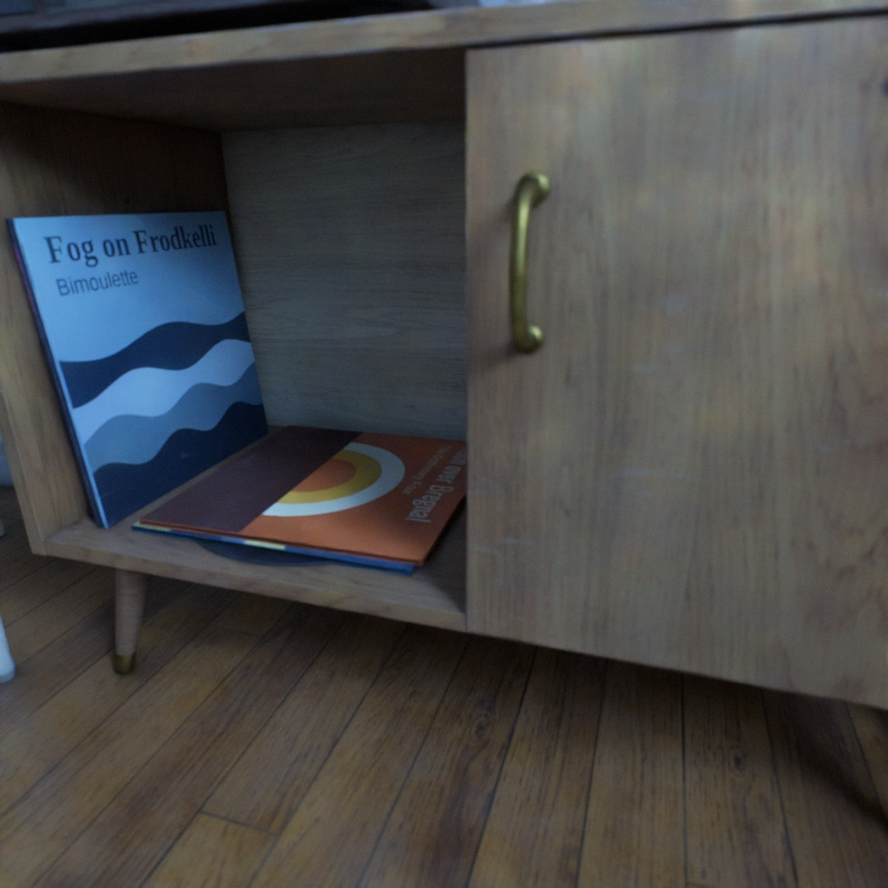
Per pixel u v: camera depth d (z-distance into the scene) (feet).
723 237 1.292
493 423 1.573
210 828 1.885
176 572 2.084
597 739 2.175
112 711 2.323
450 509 2.306
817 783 2.002
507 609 1.738
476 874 1.747
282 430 3.119
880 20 1.112
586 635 1.691
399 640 2.675
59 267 2.108
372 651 2.613
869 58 1.133
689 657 1.623
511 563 1.688
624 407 1.464
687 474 1.472
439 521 2.221
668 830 1.860
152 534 2.254
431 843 1.832
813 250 1.253
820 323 1.291
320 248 2.934
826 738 2.166
